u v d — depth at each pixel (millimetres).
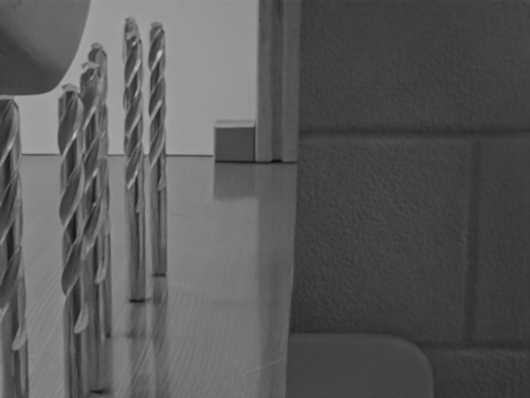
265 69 1023
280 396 550
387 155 1330
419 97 1313
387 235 1349
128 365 590
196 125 1070
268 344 615
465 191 1330
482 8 1287
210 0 1045
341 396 1317
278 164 1034
